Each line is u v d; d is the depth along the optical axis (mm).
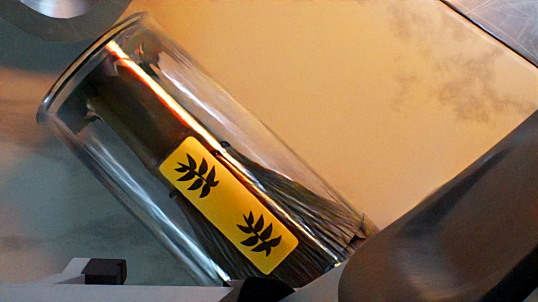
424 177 330
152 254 333
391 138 329
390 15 327
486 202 63
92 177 332
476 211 63
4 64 330
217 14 328
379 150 330
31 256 333
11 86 330
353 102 329
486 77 328
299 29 328
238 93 329
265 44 328
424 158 329
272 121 330
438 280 57
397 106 329
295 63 328
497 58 327
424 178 330
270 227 269
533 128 66
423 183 330
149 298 167
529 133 66
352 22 327
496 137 329
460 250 60
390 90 328
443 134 329
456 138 329
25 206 332
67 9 313
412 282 57
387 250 65
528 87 328
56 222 333
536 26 326
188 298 167
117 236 332
